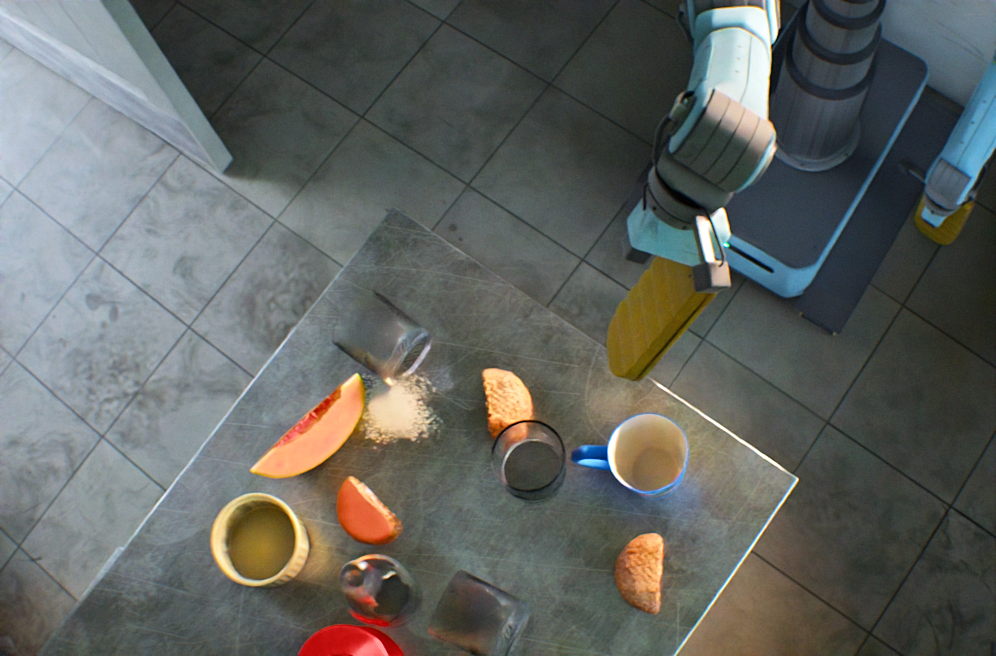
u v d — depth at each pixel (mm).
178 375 2466
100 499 2398
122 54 2165
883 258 2247
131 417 2448
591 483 1402
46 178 2654
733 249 2240
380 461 1437
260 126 2632
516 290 1487
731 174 985
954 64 2325
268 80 2668
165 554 1427
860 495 2243
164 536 1434
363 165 2573
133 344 2499
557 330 1465
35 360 2513
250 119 2641
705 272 996
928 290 2355
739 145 973
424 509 1413
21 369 2510
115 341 2506
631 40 2603
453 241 2495
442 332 1480
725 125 971
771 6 1253
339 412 1414
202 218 2575
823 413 2301
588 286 2434
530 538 1389
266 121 2634
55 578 2355
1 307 2563
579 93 2574
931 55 2354
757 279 2297
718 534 1367
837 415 2297
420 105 2605
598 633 1346
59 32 2388
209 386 2451
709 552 1362
